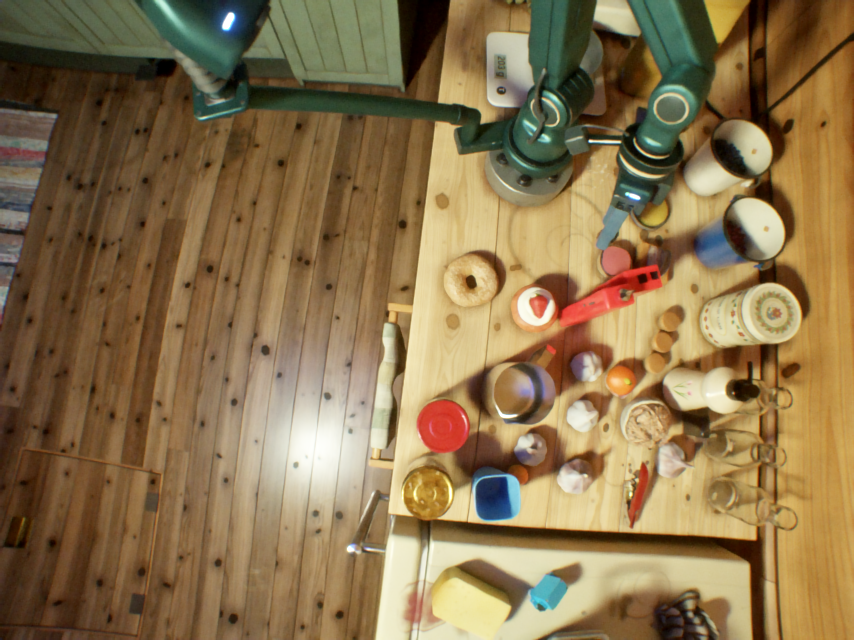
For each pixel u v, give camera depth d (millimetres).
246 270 1518
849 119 574
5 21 1398
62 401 1451
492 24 763
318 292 1503
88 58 1587
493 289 661
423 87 1624
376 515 1390
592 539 631
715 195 708
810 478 563
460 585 532
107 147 1605
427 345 672
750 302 557
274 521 1388
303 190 1561
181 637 1328
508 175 662
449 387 662
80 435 1432
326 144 1589
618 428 650
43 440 1430
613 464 642
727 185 646
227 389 1456
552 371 664
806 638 552
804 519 565
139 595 1347
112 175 1585
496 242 701
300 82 1609
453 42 756
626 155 407
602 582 568
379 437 712
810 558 552
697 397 572
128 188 1575
